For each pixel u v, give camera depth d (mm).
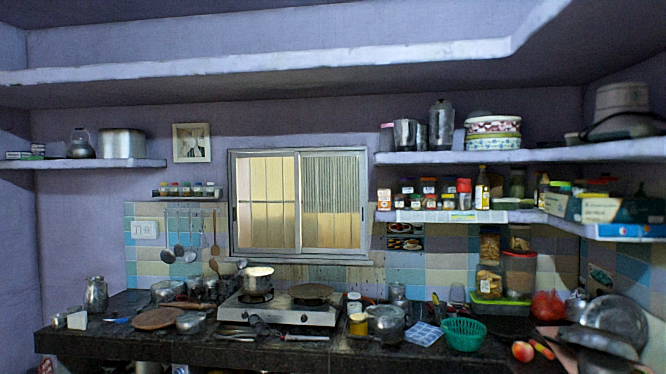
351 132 2214
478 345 1605
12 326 2431
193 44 2340
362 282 2244
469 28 2077
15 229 2454
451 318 1751
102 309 2106
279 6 2215
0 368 2355
